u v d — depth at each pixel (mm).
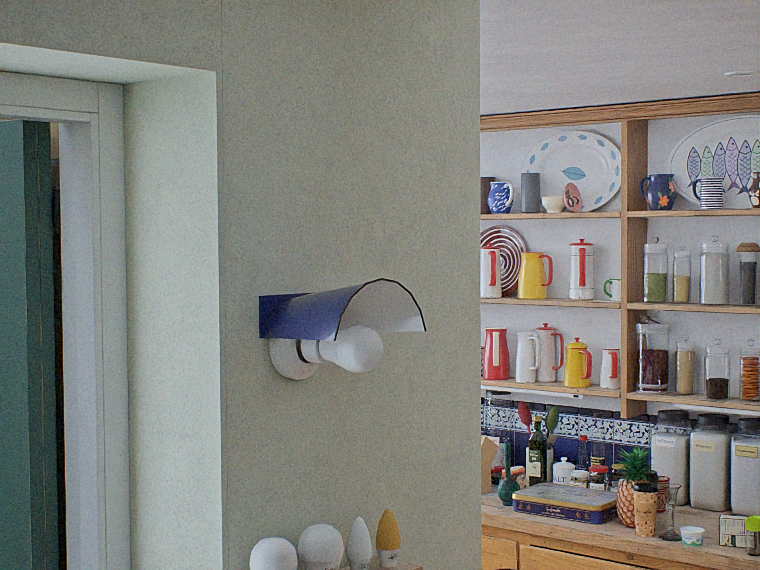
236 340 1452
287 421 1524
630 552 3697
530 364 4520
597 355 4484
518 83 3580
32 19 1223
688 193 4170
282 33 1500
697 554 3550
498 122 4508
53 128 1635
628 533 3757
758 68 3286
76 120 1481
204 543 1464
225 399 1441
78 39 1266
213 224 1430
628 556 3734
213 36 1412
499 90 3752
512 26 2594
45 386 1569
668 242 4275
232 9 1434
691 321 4229
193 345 1463
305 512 1554
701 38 2771
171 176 1478
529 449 4443
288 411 1525
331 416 1588
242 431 1463
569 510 3916
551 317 4611
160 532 1519
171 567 1508
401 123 1686
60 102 1461
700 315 4205
